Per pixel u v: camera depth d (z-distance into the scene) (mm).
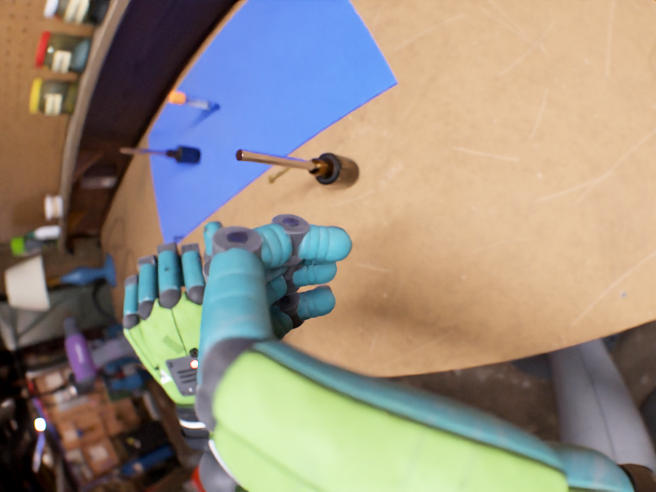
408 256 251
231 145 368
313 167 224
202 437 187
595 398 301
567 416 334
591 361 394
